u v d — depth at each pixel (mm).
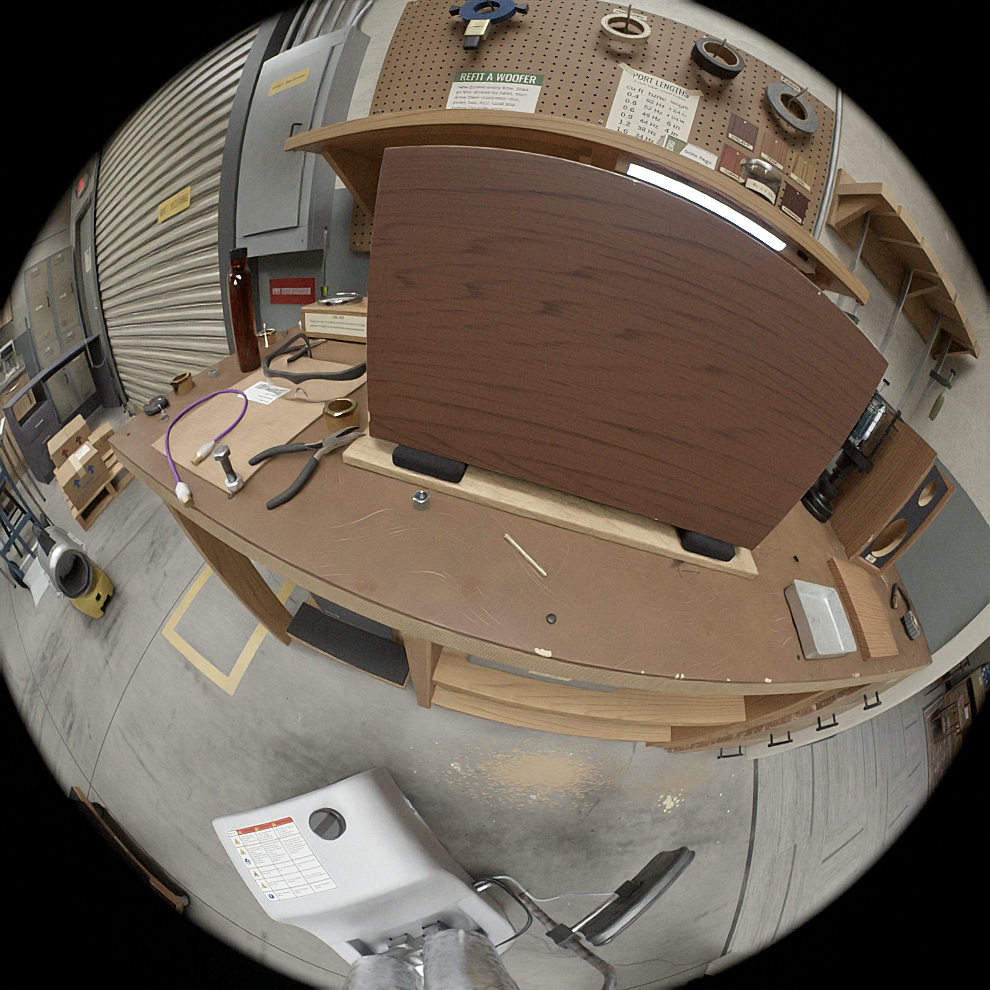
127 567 724
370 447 301
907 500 243
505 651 208
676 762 738
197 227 493
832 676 190
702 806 590
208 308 733
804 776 570
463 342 209
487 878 376
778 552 334
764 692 214
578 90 263
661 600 249
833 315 115
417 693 633
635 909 173
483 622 210
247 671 713
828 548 378
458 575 233
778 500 228
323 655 846
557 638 210
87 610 439
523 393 227
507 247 159
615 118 298
